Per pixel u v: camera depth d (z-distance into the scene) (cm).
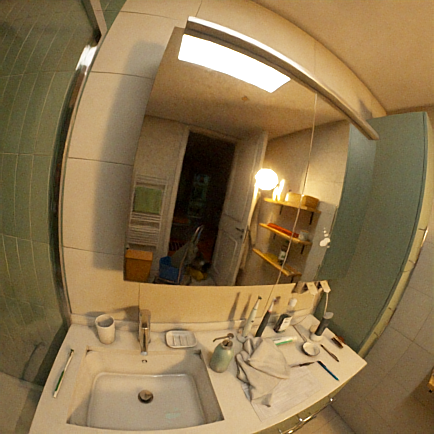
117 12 32.1
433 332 39.5
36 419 14.7
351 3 24.3
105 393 40.7
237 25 44.7
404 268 49.8
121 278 56.6
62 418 19.1
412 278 62.9
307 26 47.4
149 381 52.3
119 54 38.5
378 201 67.0
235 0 40.4
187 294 65.3
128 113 45.3
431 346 37.2
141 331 51.3
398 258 53.6
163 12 36.7
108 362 49.7
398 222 55.7
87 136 43.3
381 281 59.8
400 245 53.5
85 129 42.5
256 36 47.7
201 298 67.5
